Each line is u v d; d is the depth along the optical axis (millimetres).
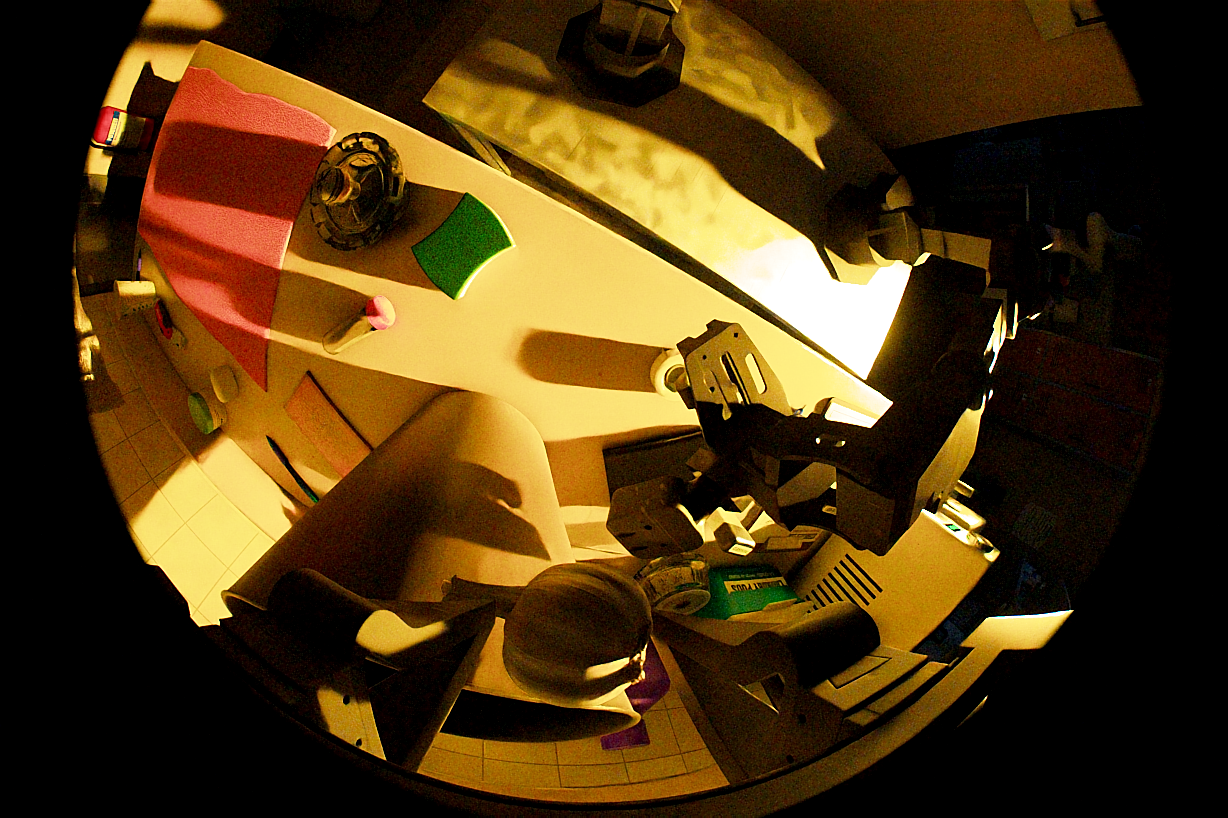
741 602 335
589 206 1068
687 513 145
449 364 318
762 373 197
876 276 591
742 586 375
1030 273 153
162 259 179
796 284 552
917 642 152
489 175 305
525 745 110
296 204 257
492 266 316
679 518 143
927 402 110
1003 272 152
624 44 377
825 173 541
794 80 511
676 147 488
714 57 481
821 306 568
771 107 508
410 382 312
